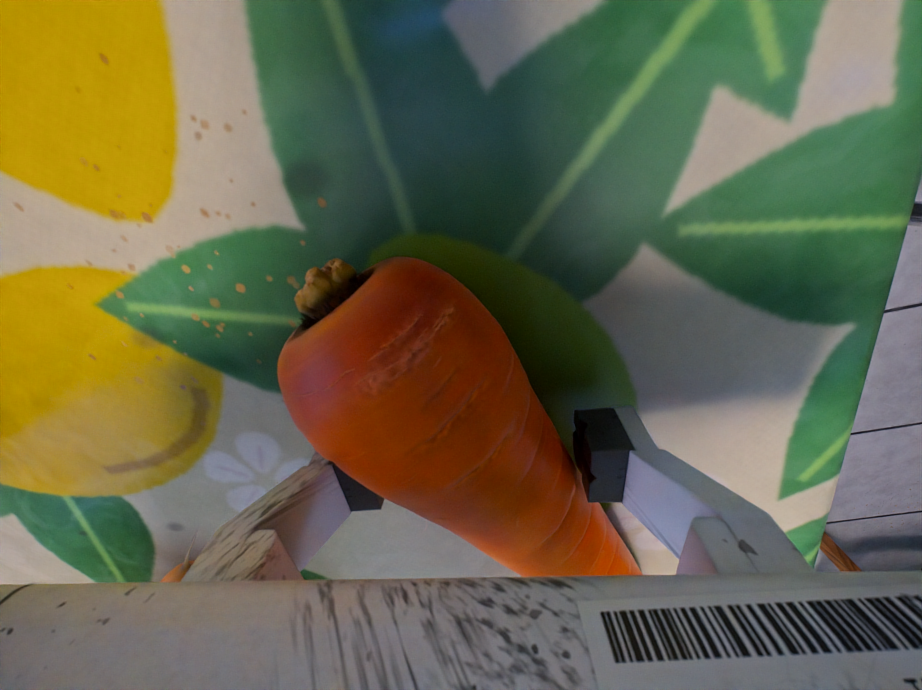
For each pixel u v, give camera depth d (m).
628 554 0.110
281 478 0.126
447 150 0.080
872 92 0.073
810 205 0.082
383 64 0.073
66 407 0.115
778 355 0.099
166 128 0.079
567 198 0.083
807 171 0.079
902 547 1.233
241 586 0.053
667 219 0.084
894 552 1.245
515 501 0.071
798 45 0.070
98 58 0.074
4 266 0.095
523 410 0.069
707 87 0.073
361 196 0.084
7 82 0.076
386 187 0.083
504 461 0.066
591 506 0.095
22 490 0.133
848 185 0.080
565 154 0.079
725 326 0.096
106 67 0.075
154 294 0.097
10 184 0.086
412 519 0.133
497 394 0.063
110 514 0.138
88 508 0.136
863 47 0.070
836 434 0.110
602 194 0.082
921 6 0.067
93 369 0.108
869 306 0.092
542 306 0.095
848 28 0.068
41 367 0.109
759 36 0.069
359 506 0.091
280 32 0.071
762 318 0.094
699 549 0.058
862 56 0.070
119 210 0.087
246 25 0.071
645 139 0.077
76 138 0.081
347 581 0.053
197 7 0.070
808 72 0.071
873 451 1.054
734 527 0.059
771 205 0.082
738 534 0.058
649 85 0.073
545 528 0.079
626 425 0.084
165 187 0.085
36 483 0.131
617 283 0.092
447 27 0.070
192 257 0.092
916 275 0.826
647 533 0.133
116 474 0.128
